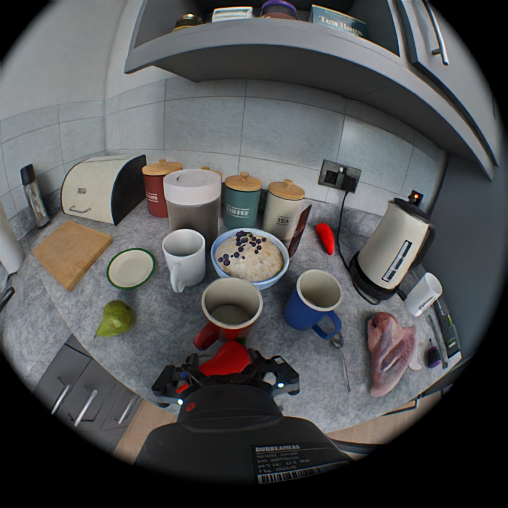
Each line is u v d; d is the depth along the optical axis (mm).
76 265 234
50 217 366
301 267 363
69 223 351
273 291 300
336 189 474
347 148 407
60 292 167
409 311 184
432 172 299
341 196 478
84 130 481
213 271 337
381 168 391
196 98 457
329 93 349
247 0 198
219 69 310
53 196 383
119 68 439
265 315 250
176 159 580
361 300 258
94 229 385
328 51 115
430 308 155
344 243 454
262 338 208
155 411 274
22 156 180
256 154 500
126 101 510
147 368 129
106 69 435
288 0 171
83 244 297
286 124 433
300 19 229
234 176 476
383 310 218
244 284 222
